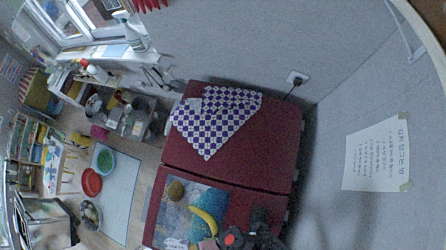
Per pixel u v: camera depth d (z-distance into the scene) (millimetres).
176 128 706
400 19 158
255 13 392
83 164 1565
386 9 170
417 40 124
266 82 738
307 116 871
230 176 643
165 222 576
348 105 477
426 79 122
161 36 576
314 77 583
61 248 756
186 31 530
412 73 168
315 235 435
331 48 408
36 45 598
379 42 276
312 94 703
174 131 701
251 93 754
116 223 1358
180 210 596
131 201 1460
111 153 1505
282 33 435
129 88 1297
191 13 439
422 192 103
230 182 640
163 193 616
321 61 484
